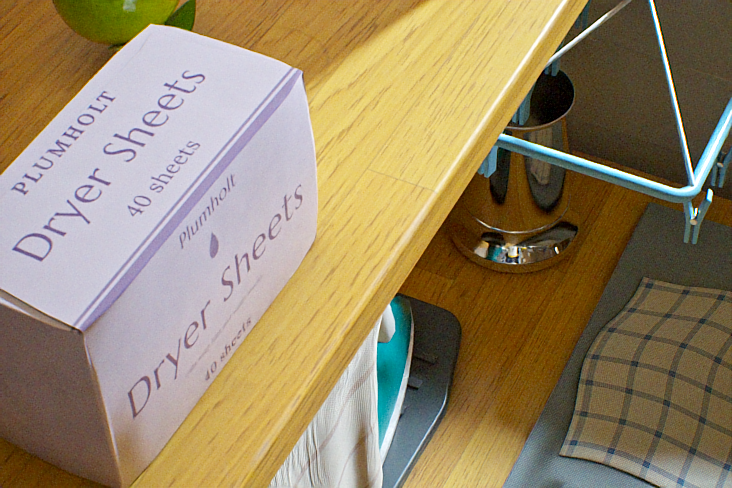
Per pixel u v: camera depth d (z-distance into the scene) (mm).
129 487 533
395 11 707
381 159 641
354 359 751
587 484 1155
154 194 510
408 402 1210
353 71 679
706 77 1334
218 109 537
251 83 545
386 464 1171
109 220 502
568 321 1276
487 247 1306
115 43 669
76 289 482
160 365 519
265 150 539
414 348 1243
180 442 546
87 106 541
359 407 783
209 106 538
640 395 1207
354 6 710
